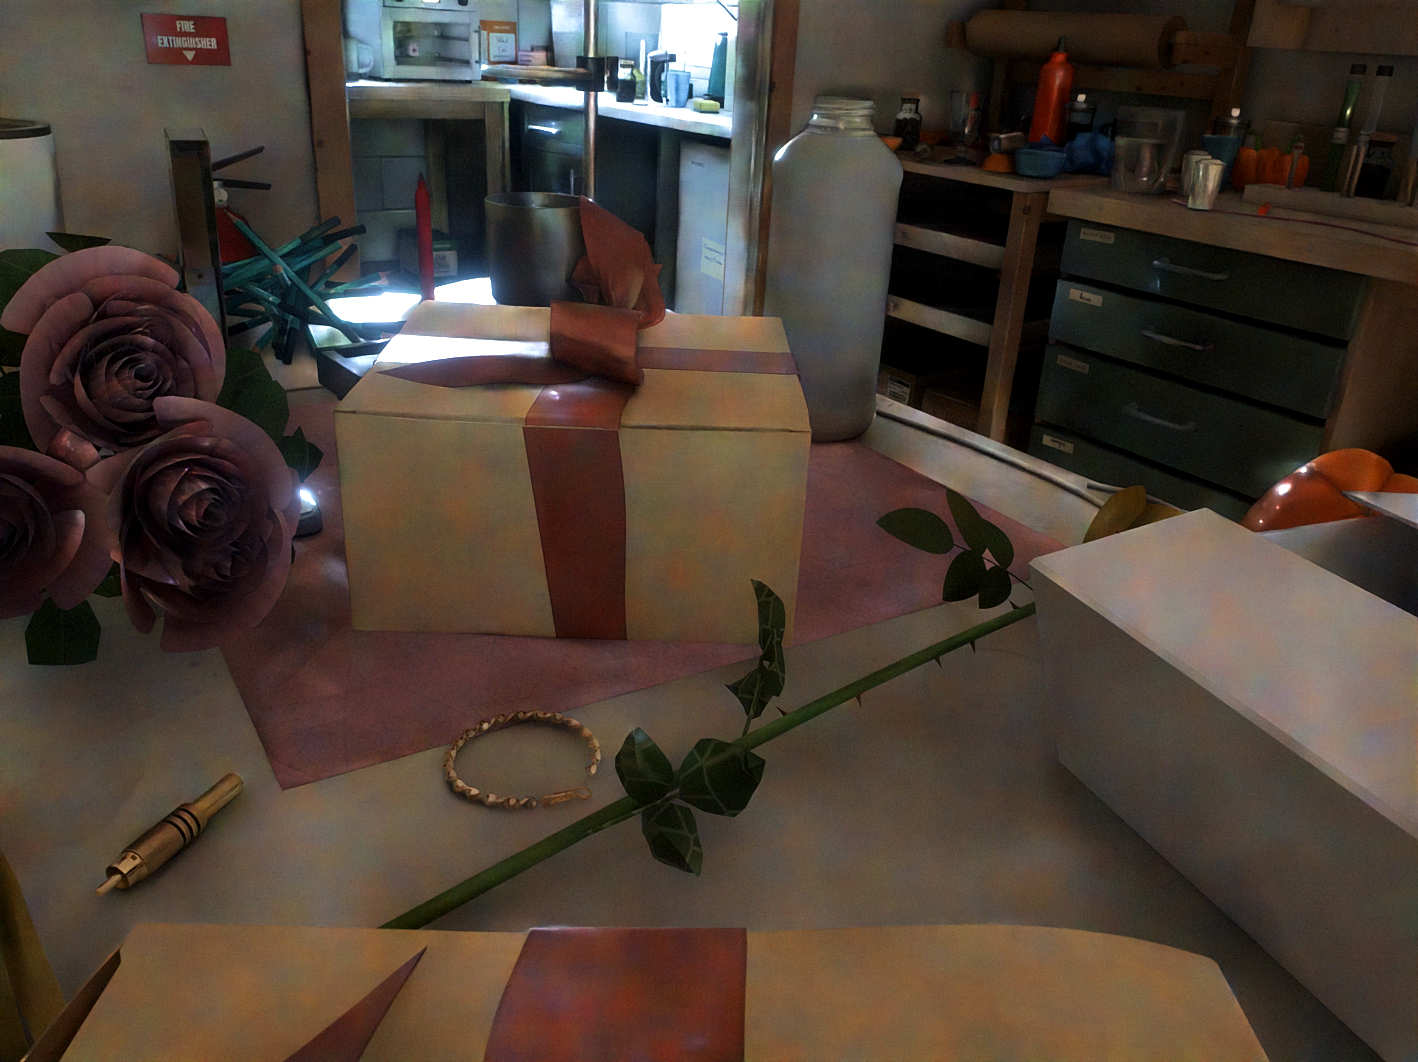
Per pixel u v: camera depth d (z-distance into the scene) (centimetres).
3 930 28.4
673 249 348.0
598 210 57.8
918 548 58.7
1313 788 30.7
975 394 262.3
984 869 39.3
